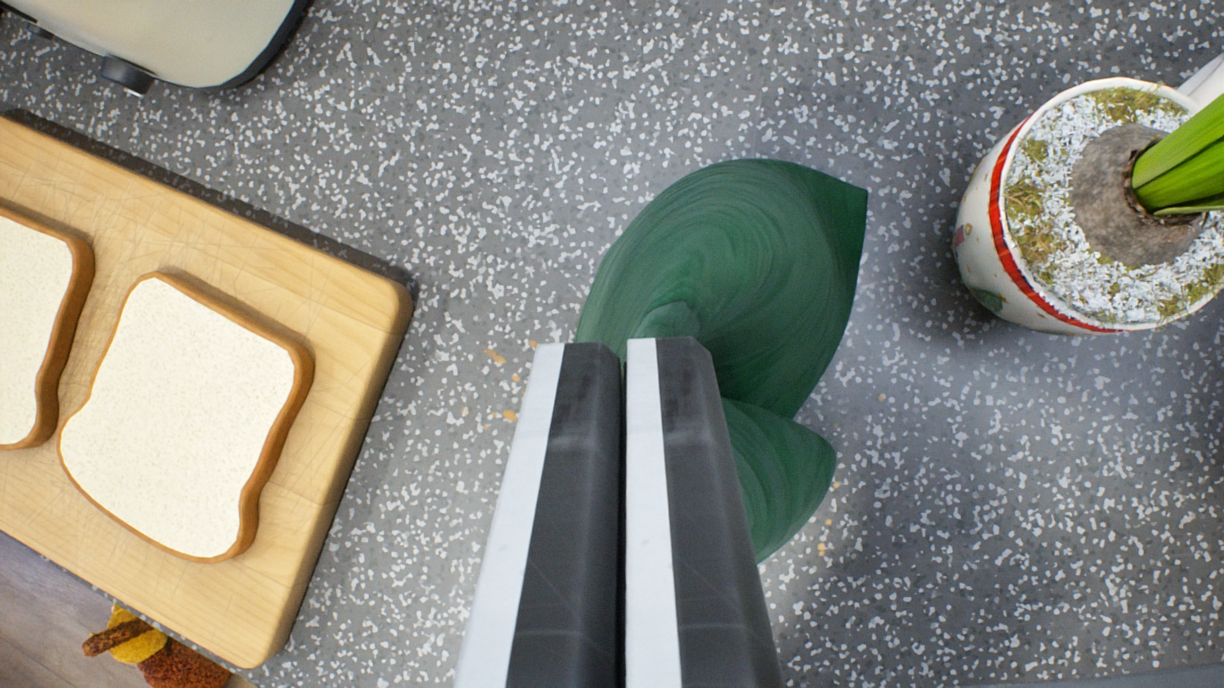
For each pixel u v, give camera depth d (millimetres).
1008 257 266
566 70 390
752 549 60
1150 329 352
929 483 363
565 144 389
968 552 360
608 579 58
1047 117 265
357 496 399
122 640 1193
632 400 79
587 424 76
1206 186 201
